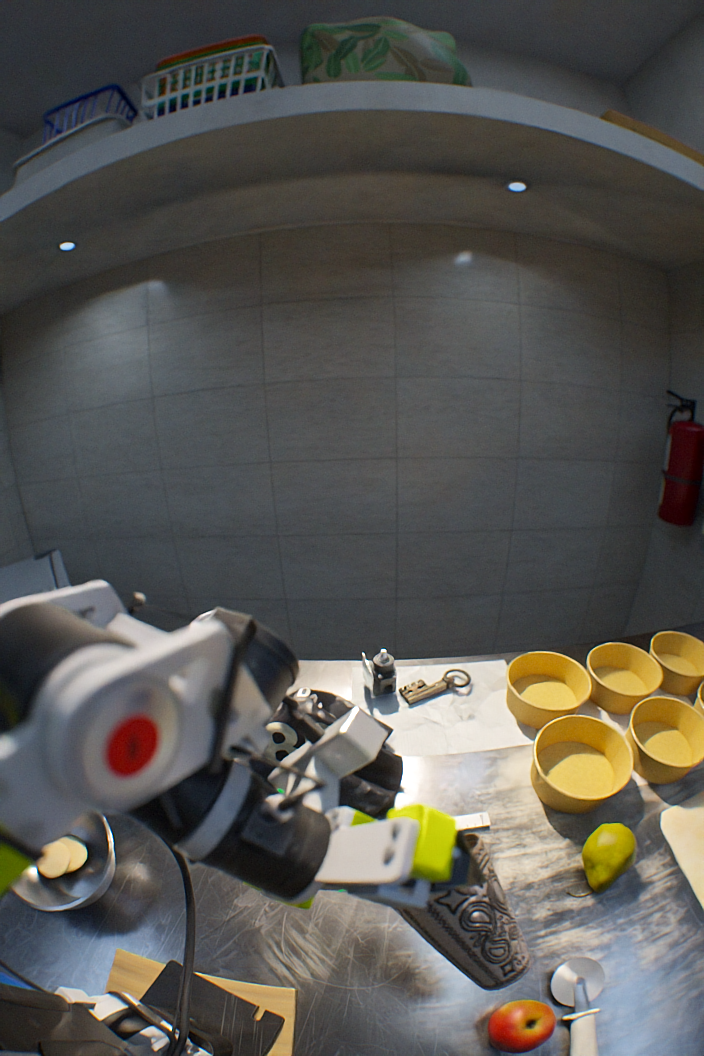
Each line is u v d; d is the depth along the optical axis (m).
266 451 1.322
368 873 0.106
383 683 0.587
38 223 0.599
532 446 1.284
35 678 0.071
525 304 1.114
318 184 0.779
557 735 0.461
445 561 1.445
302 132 0.534
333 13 0.535
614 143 0.432
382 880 0.098
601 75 0.624
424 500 1.367
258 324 1.172
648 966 0.118
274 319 1.166
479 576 1.464
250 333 1.183
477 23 0.530
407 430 1.285
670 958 0.113
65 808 0.068
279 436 1.303
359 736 0.184
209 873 0.304
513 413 1.248
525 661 0.608
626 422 1.230
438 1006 0.152
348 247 1.074
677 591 1.186
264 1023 0.125
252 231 1.044
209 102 0.443
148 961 0.169
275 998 0.157
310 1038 0.121
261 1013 0.139
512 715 0.541
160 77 0.407
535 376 1.199
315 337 1.186
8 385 1.224
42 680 0.073
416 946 0.224
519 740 0.490
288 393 1.252
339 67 0.429
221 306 1.149
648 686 0.520
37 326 1.141
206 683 0.115
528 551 1.423
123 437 1.311
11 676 0.074
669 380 1.155
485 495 1.353
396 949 0.223
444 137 0.547
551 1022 0.091
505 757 0.465
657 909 0.181
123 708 0.081
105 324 1.157
